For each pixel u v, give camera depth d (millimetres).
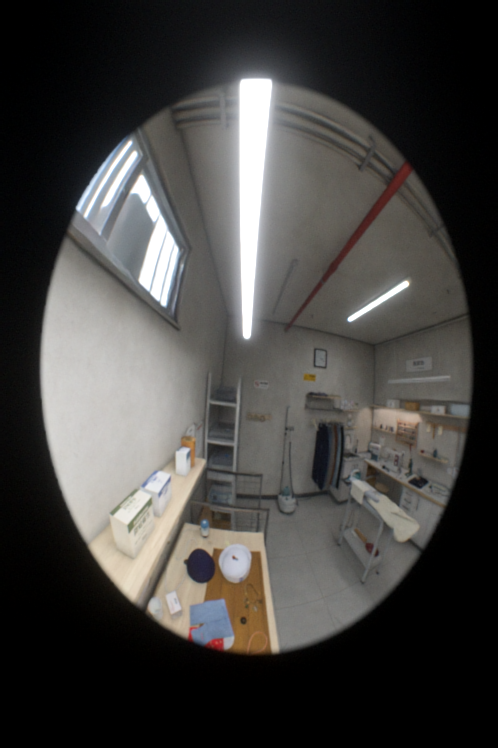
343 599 776
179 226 708
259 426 2716
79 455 213
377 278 1217
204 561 603
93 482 247
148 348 577
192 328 1118
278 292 1927
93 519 212
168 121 286
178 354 907
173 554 641
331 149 445
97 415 297
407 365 2060
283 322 2866
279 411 2769
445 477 962
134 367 487
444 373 1254
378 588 718
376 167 387
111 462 340
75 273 182
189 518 1085
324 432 2425
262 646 266
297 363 2868
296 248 1194
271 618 394
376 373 2964
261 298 2130
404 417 2037
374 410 2922
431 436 1382
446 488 883
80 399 235
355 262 1146
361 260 1097
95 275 249
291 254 1273
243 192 145
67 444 179
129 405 459
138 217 411
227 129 426
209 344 1691
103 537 217
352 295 1632
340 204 719
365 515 1891
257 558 754
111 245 320
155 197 467
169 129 315
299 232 1029
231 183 717
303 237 1066
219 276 1706
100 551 176
